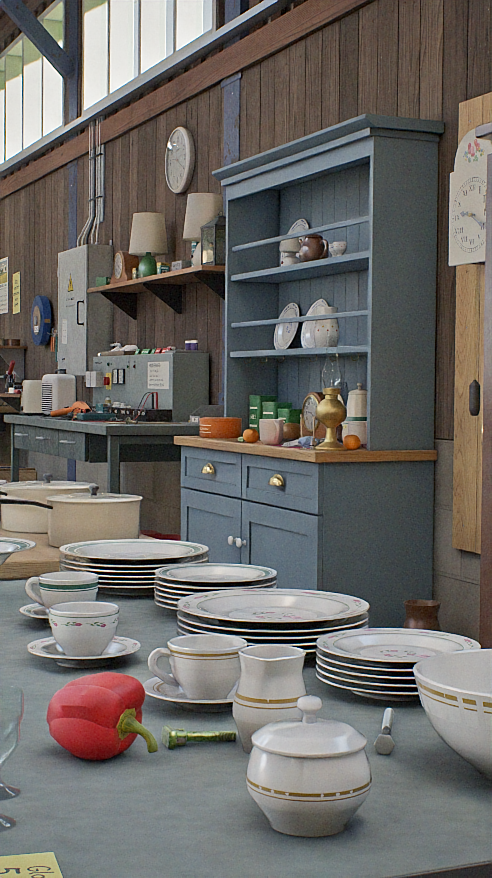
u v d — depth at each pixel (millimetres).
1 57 10194
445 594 4424
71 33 8438
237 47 5939
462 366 4280
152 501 7104
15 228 9847
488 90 4175
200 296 6442
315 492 4318
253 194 5508
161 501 6974
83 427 5862
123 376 6874
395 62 4706
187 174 6503
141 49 7209
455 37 4348
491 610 3500
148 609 1998
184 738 1242
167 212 6856
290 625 1630
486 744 1100
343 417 4364
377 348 4371
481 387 4181
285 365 5511
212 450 5133
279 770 991
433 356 4459
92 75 8210
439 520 4456
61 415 6707
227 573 2035
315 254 4904
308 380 5314
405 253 4400
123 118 7424
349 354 4824
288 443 4602
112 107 7583
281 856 959
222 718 1352
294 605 1780
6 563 2299
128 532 2498
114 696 1191
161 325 6951
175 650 1383
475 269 4208
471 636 4282
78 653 1595
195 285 6500
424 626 4220
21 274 9691
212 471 5121
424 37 4526
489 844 988
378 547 4397
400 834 1008
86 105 8201
